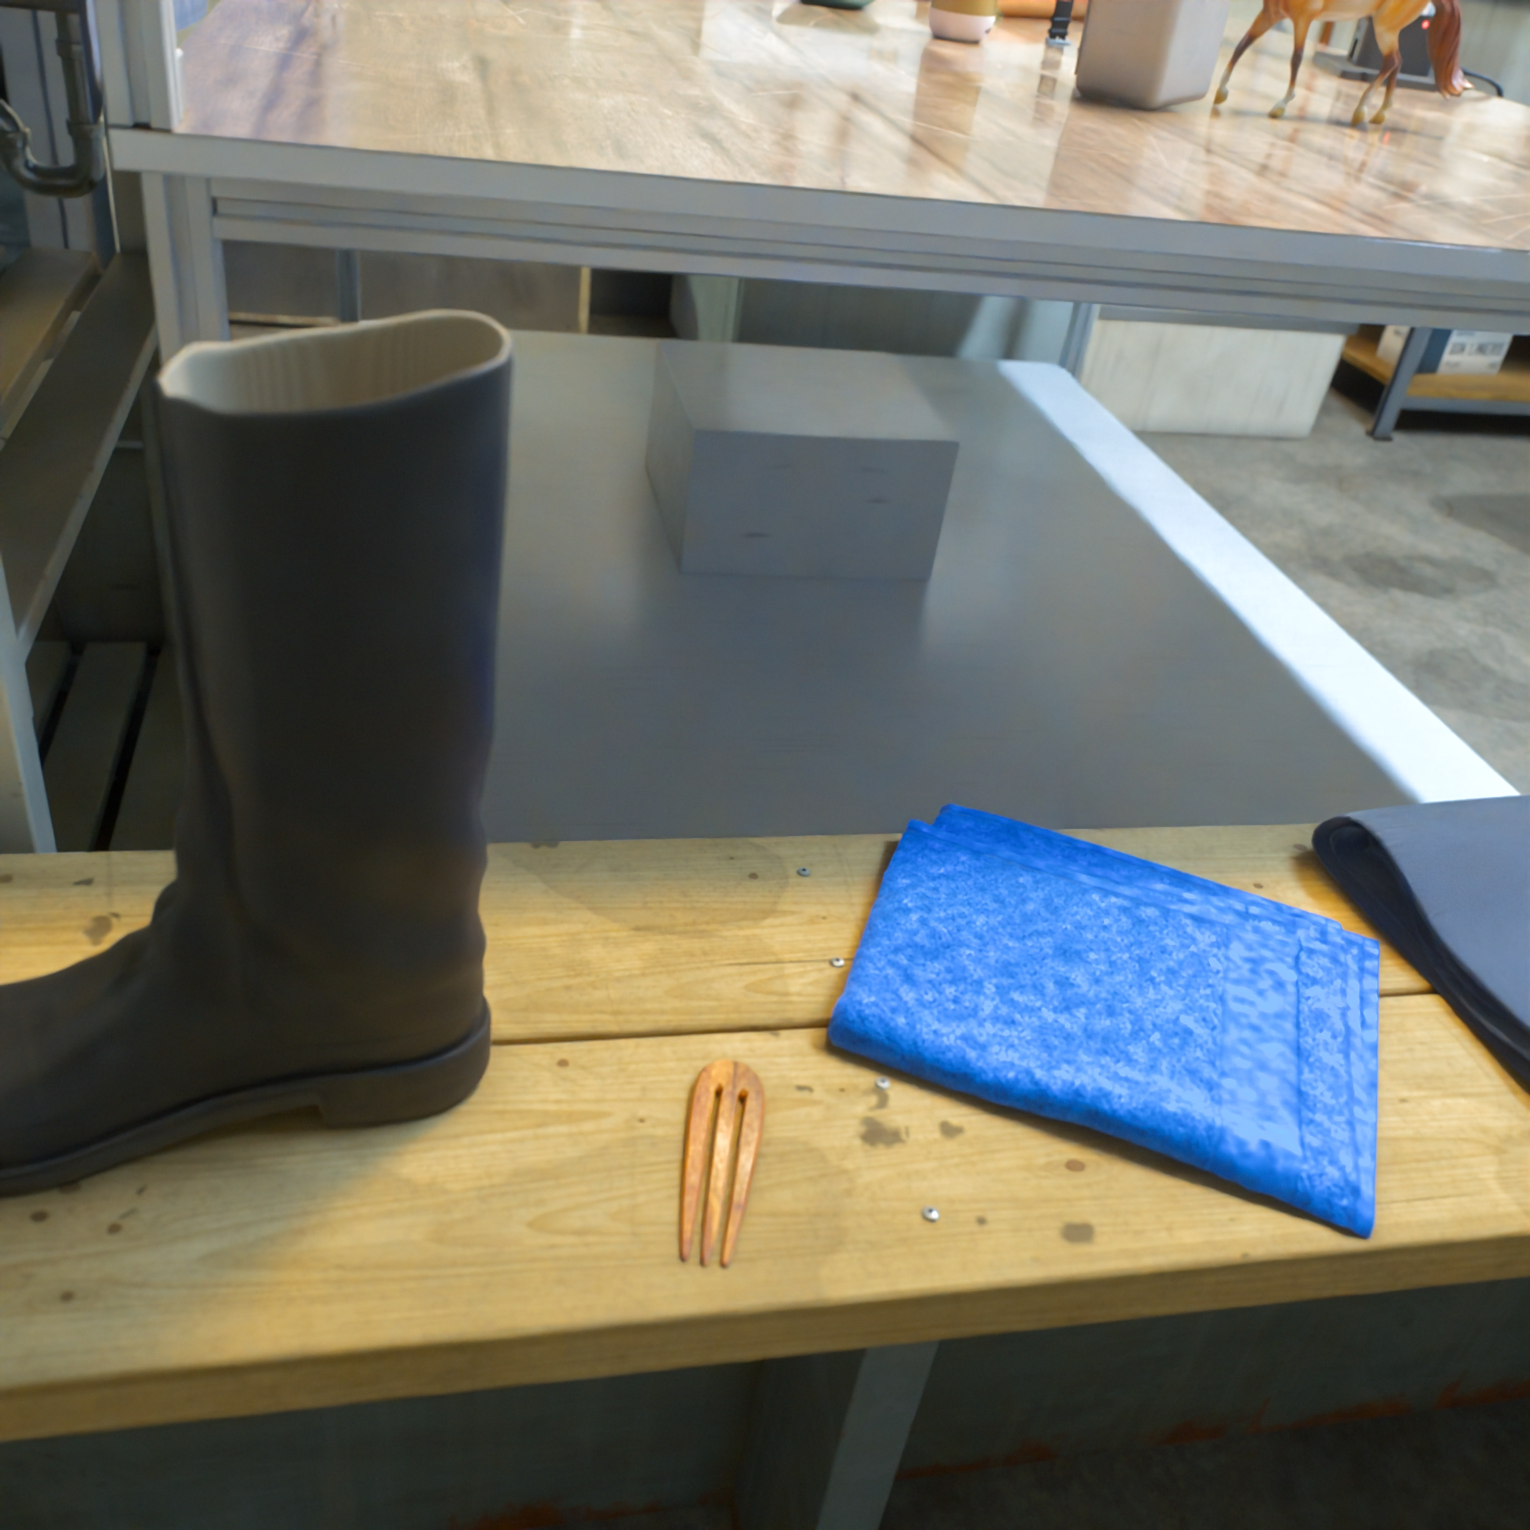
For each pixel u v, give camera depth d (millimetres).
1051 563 1810
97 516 1681
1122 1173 678
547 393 2106
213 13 981
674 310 3093
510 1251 602
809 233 759
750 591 1643
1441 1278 686
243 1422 823
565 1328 576
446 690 531
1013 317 2613
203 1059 610
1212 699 1557
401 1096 640
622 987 744
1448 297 855
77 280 1342
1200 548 1908
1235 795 1398
